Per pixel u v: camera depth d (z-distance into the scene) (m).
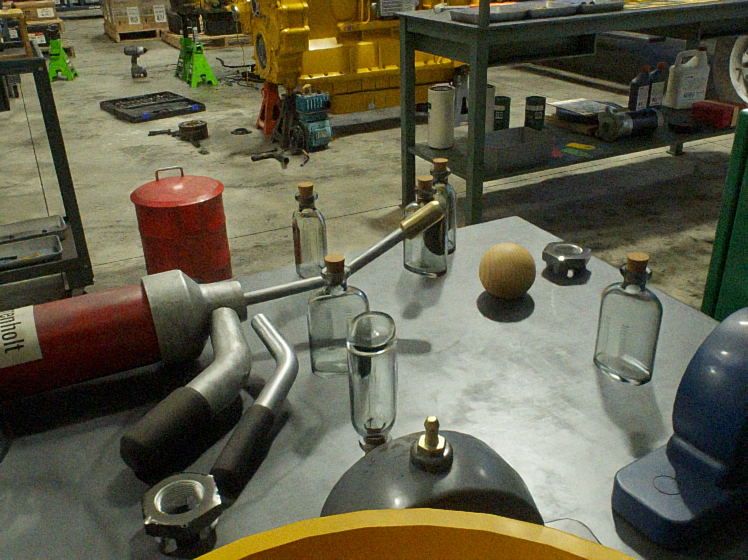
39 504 0.421
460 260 0.709
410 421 0.481
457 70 4.692
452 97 3.105
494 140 3.077
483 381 0.520
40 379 0.492
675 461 0.408
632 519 0.390
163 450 0.435
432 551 0.136
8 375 0.480
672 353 0.546
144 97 5.713
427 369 0.537
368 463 0.305
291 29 3.960
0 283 2.333
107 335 0.501
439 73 4.725
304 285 0.579
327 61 4.288
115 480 0.438
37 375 0.489
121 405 0.507
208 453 0.458
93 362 0.502
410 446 0.304
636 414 0.480
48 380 0.495
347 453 0.454
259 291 0.568
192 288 0.530
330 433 0.472
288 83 4.287
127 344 0.507
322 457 0.451
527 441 0.459
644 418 0.476
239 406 0.502
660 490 0.388
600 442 0.456
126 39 9.050
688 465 0.401
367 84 4.531
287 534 0.135
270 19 4.067
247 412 0.457
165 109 5.230
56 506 0.419
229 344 0.504
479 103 2.670
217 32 8.215
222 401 0.475
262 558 0.132
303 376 0.533
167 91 5.845
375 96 4.596
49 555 0.386
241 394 0.515
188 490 0.410
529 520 0.299
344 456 0.451
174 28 8.503
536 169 2.925
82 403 0.511
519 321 0.597
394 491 0.285
